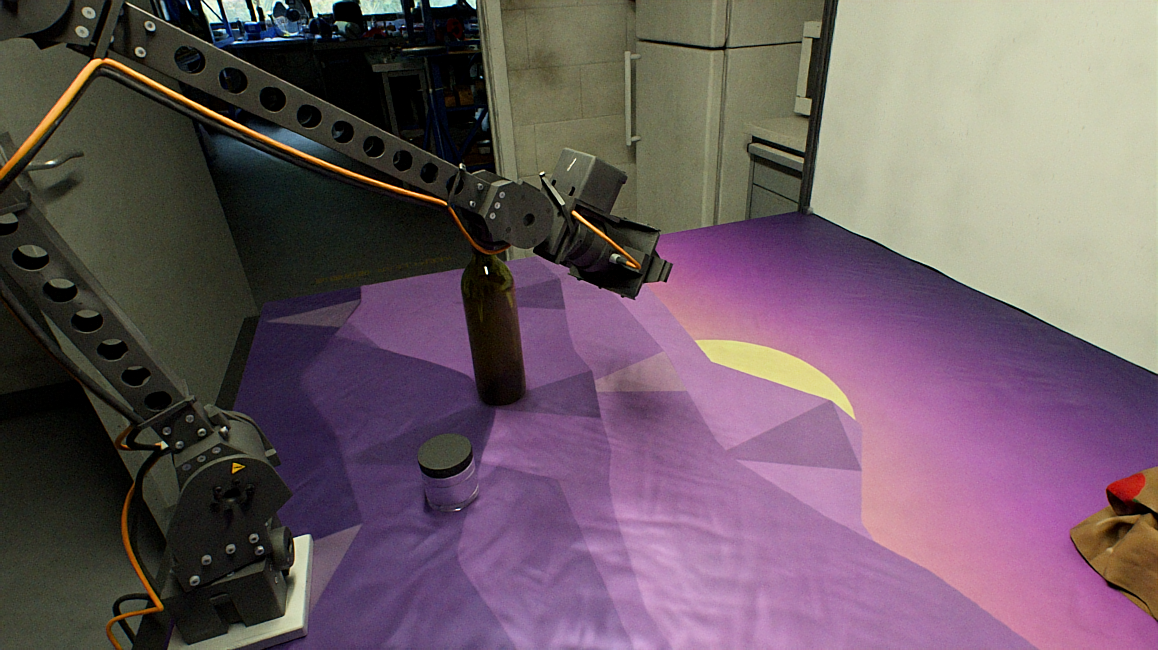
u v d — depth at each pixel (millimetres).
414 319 1132
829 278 1210
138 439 1312
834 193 1461
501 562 641
